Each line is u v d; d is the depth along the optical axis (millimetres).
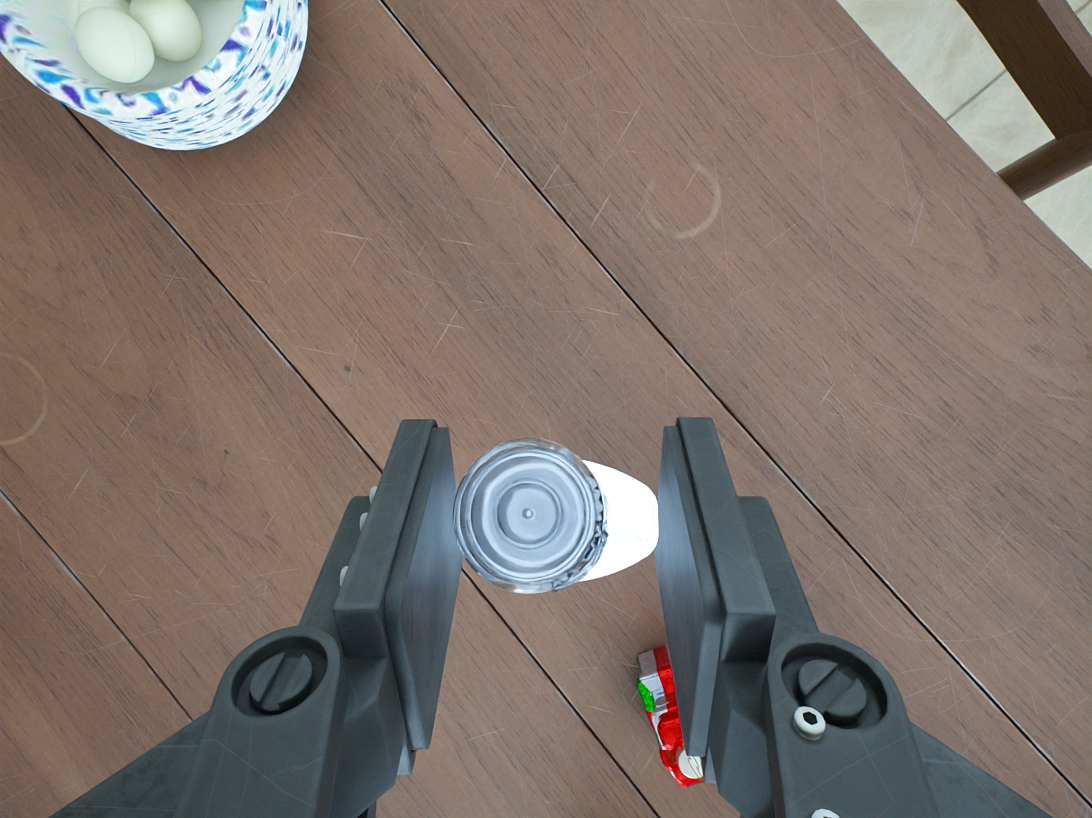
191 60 449
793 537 465
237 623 503
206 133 450
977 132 1162
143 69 413
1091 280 447
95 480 511
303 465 497
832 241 460
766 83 463
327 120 491
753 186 465
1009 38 600
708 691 85
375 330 490
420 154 486
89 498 511
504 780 486
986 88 1161
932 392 456
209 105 427
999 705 456
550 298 478
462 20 481
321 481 496
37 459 514
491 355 483
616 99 472
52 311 512
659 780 476
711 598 79
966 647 457
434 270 486
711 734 87
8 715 518
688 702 91
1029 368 451
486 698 486
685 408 471
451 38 482
